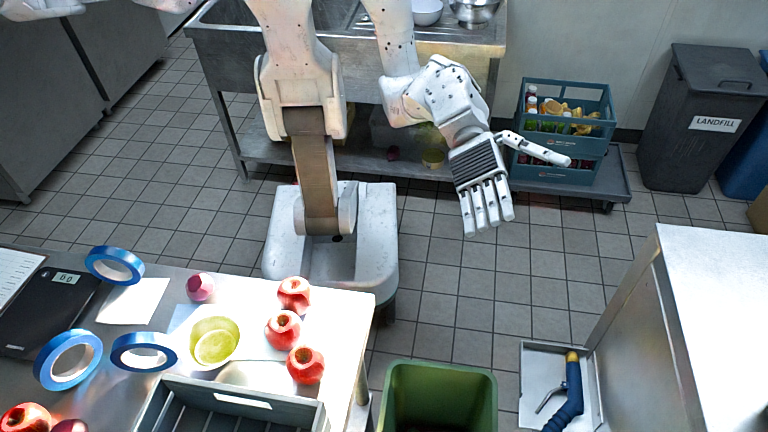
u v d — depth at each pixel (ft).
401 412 5.431
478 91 2.793
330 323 3.318
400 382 4.908
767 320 2.340
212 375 3.082
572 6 7.438
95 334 3.299
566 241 7.522
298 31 3.678
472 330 6.523
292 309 3.233
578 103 7.617
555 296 6.851
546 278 7.063
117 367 3.131
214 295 3.494
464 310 6.735
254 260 7.417
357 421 4.465
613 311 3.309
